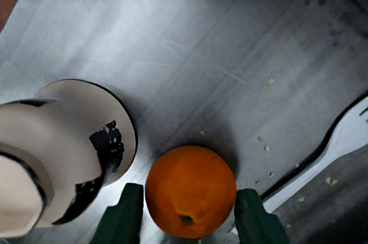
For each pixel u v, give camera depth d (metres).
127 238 0.097
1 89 0.156
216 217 0.118
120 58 0.144
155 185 0.126
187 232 0.121
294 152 0.156
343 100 0.143
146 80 0.148
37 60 0.148
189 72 0.144
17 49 0.147
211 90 0.147
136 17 0.136
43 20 0.140
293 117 0.148
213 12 0.133
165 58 0.143
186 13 0.134
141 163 0.166
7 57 0.149
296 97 0.144
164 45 0.140
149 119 0.155
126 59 0.144
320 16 0.130
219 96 0.148
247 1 0.130
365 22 0.129
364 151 0.152
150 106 0.153
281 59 0.138
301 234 0.176
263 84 0.143
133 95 0.151
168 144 0.160
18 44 0.146
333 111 0.146
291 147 0.155
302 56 0.137
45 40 0.144
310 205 0.167
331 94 0.142
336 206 0.166
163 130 0.157
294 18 0.131
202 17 0.134
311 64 0.138
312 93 0.143
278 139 0.154
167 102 0.151
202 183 0.119
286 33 0.134
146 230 0.185
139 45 0.141
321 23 0.131
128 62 0.145
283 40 0.135
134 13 0.136
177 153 0.132
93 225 0.187
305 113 0.147
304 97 0.144
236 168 0.162
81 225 0.187
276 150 0.156
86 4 0.136
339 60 0.136
